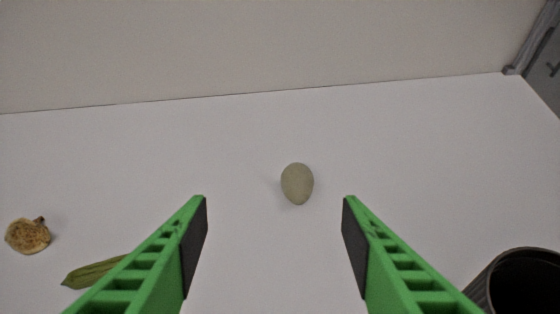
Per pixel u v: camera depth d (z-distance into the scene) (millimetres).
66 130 772
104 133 763
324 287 537
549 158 684
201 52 744
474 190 642
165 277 93
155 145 736
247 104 810
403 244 104
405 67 825
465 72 853
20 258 582
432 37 771
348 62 799
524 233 584
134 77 774
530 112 767
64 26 674
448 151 703
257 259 569
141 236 601
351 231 127
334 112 785
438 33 765
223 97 828
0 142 755
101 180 681
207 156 712
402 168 679
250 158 706
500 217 605
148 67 759
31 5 639
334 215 617
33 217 632
